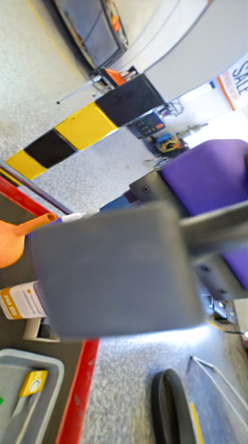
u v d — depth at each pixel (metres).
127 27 4.519
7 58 2.353
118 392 1.445
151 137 6.261
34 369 0.344
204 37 0.614
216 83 4.990
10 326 0.349
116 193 2.866
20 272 0.416
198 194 0.101
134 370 1.631
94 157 2.862
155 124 4.719
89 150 2.846
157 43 4.597
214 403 2.323
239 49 0.627
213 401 2.325
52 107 2.617
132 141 4.630
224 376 2.796
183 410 1.810
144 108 0.767
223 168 0.090
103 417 1.324
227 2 0.592
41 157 0.966
